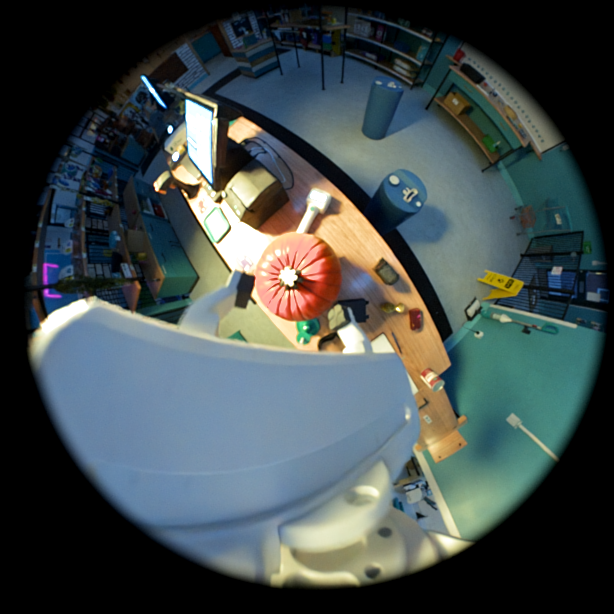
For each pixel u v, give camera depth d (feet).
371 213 3.131
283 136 3.813
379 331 1.665
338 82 2.864
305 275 0.948
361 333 0.334
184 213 4.668
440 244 4.074
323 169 4.015
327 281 0.966
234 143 0.966
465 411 2.174
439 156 3.335
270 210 1.397
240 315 5.162
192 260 4.992
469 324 4.197
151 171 4.323
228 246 1.648
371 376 0.215
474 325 3.980
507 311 2.860
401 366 0.306
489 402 1.765
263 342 5.261
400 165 3.698
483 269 3.954
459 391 2.794
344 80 2.789
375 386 0.205
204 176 1.074
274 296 0.983
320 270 0.930
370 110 2.392
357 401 0.164
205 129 0.593
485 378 2.337
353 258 1.554
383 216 2.783
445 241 4.027
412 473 4.819
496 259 3.759
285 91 3.182
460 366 3.404
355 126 3.507
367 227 1.480
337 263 1.044
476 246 3.848
